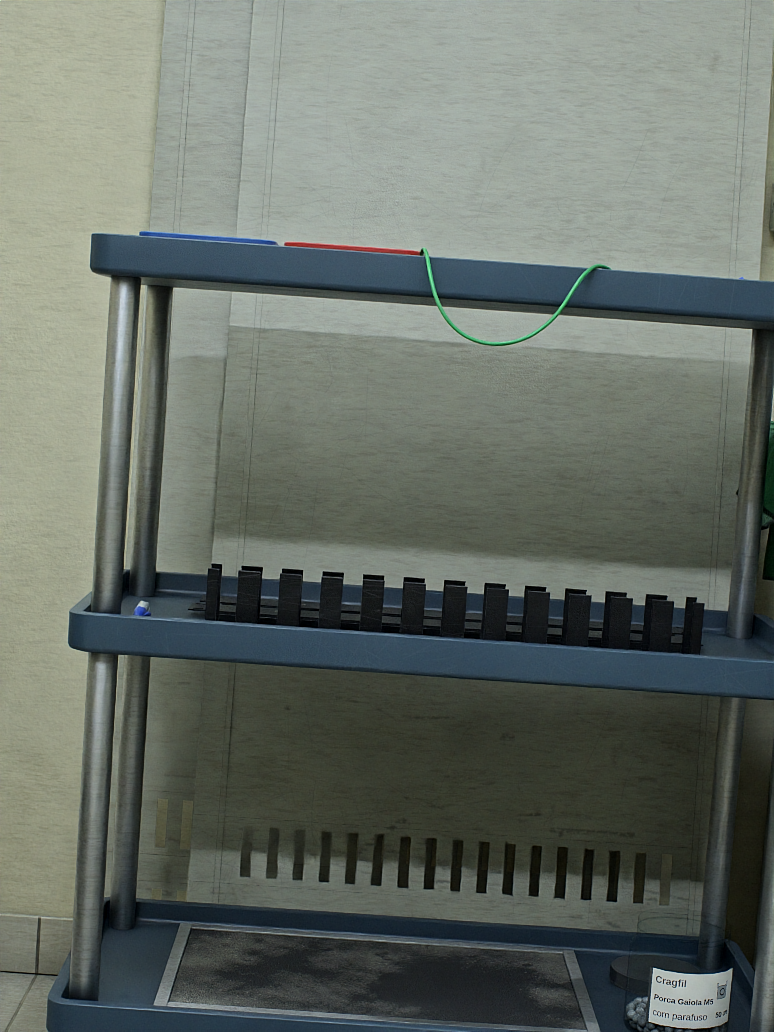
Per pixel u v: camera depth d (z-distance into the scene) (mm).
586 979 1919
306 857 2061
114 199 2227
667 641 1691
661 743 2070
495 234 2087
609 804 2067
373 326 2082
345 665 1658
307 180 2087
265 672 2067
